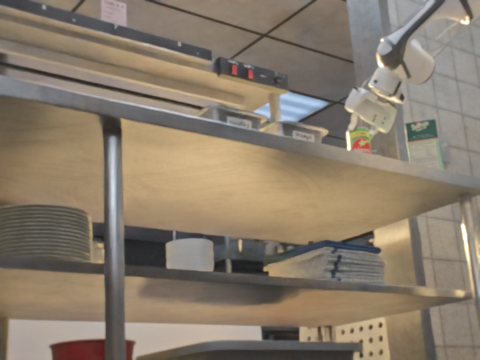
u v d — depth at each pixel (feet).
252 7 15.707
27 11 6.294
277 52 17.678
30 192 6.494
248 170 6.305
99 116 5.040
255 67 7.672
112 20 6.822
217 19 16.076
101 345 4.967
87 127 5.207
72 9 15.325
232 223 7.919
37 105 4.811
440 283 8.683
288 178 6.581
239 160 6.054
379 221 8.238
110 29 6.740
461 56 10.292
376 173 6.605
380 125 7.621
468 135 9.855
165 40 7.076
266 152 5.916
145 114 5.224
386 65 7.075
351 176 6.642
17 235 5.143
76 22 6.549
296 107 20.927
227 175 6.396
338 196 7.212
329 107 20.972
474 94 10.213
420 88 9.531
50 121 5.067
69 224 5.283
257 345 5.660
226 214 7.568
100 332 11.846
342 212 7.780
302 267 6.699
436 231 8.908
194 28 16.380
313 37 17.105
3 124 5.065
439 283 8.673
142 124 5.218
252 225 8.051
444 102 9.750
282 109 20.997
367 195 7.242
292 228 8.287
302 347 5.917
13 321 11.649
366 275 6.746
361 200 7.396
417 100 9.422
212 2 15.423
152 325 12.033
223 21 16.171
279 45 17.357
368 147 7.447
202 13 15.805
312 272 6.588
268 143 5.827
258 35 16.856
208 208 7.320
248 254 17.941
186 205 7.174
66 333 11.744
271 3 15.606
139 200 6.922
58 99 4.857
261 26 16.477
